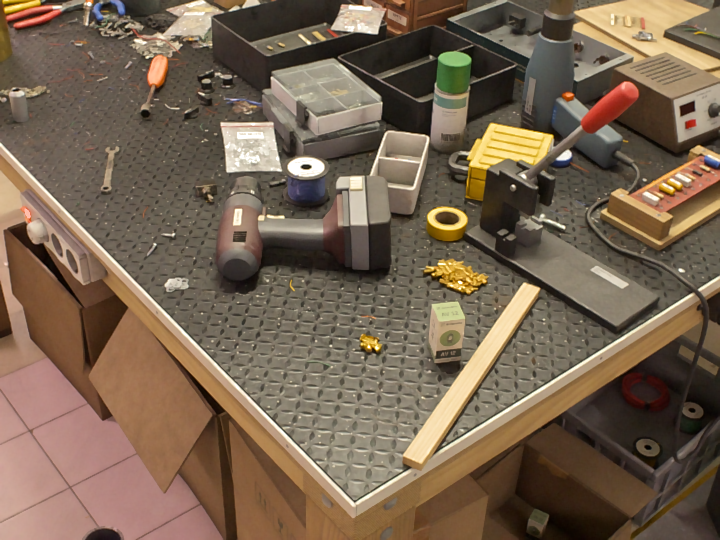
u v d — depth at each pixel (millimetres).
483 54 1639
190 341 1132
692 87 1495
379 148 1490
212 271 1236
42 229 1418
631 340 1175
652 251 1300
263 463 1511
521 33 1833
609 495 1855
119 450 2113
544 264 1249
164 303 1183
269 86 1597
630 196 1334
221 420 1714
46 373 2294
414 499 1072
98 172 1412
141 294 1205
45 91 1603
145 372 1854
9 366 2308
